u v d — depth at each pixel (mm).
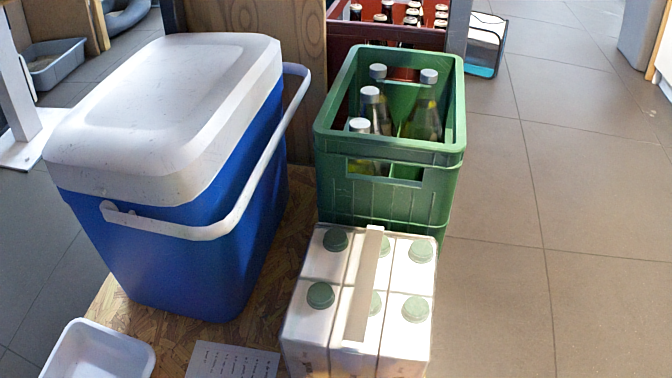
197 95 561
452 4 707
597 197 1154
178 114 526
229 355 655
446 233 1054
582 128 1429
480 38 1578
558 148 1331
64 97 1614
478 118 1451
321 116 585
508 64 1797
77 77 1758
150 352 600
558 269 962
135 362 628
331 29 874
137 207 493
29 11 1793
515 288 926
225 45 690
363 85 818
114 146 471
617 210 1112
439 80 779
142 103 550
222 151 533
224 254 603
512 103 1538
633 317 843
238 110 566
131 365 625
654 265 954
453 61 745
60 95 1632
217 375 627
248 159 638
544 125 1432
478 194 1161
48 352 752
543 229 1062
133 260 597
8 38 1118
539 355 795
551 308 882
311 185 974
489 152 1305
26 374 699
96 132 493
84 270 937
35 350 749
